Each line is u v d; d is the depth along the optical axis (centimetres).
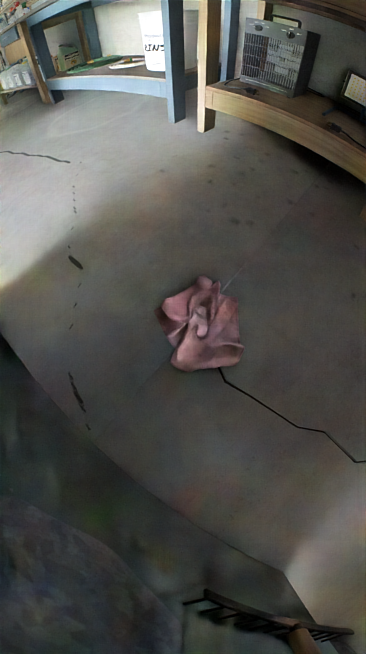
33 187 83.4
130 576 13.9
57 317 64.3
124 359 60.6
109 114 102.7
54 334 62.8
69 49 94.2
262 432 54.7
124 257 69.7
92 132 95.8
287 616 21.0
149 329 62.9
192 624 14.9
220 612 19.0
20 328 63.5
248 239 71.1
